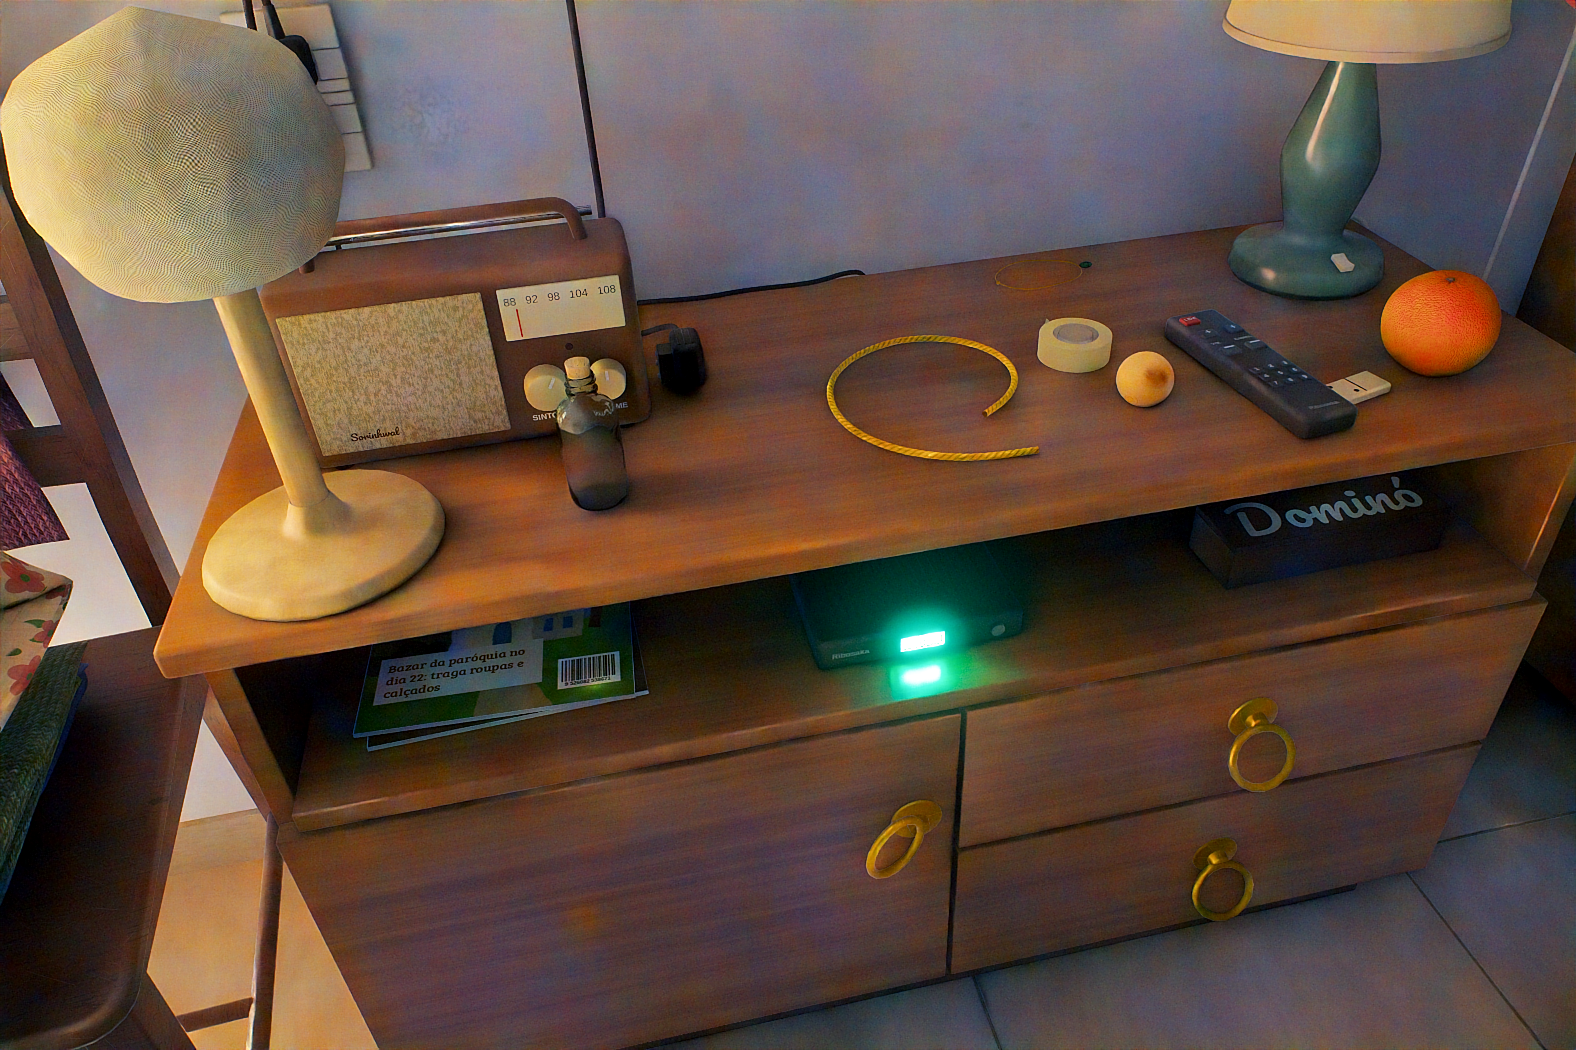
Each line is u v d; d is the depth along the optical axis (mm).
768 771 824
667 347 853
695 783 815
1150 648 847
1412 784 1012
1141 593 898
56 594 776
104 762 812
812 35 906
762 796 838
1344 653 884
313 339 728
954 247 1040
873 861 852
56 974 676
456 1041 936
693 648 870
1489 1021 1075
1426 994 1099
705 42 892
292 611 660
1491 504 922
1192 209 1069
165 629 664
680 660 860
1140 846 979
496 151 907
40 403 948
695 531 719
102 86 497
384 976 868
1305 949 1144
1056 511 727
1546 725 1367
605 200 948
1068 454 770
